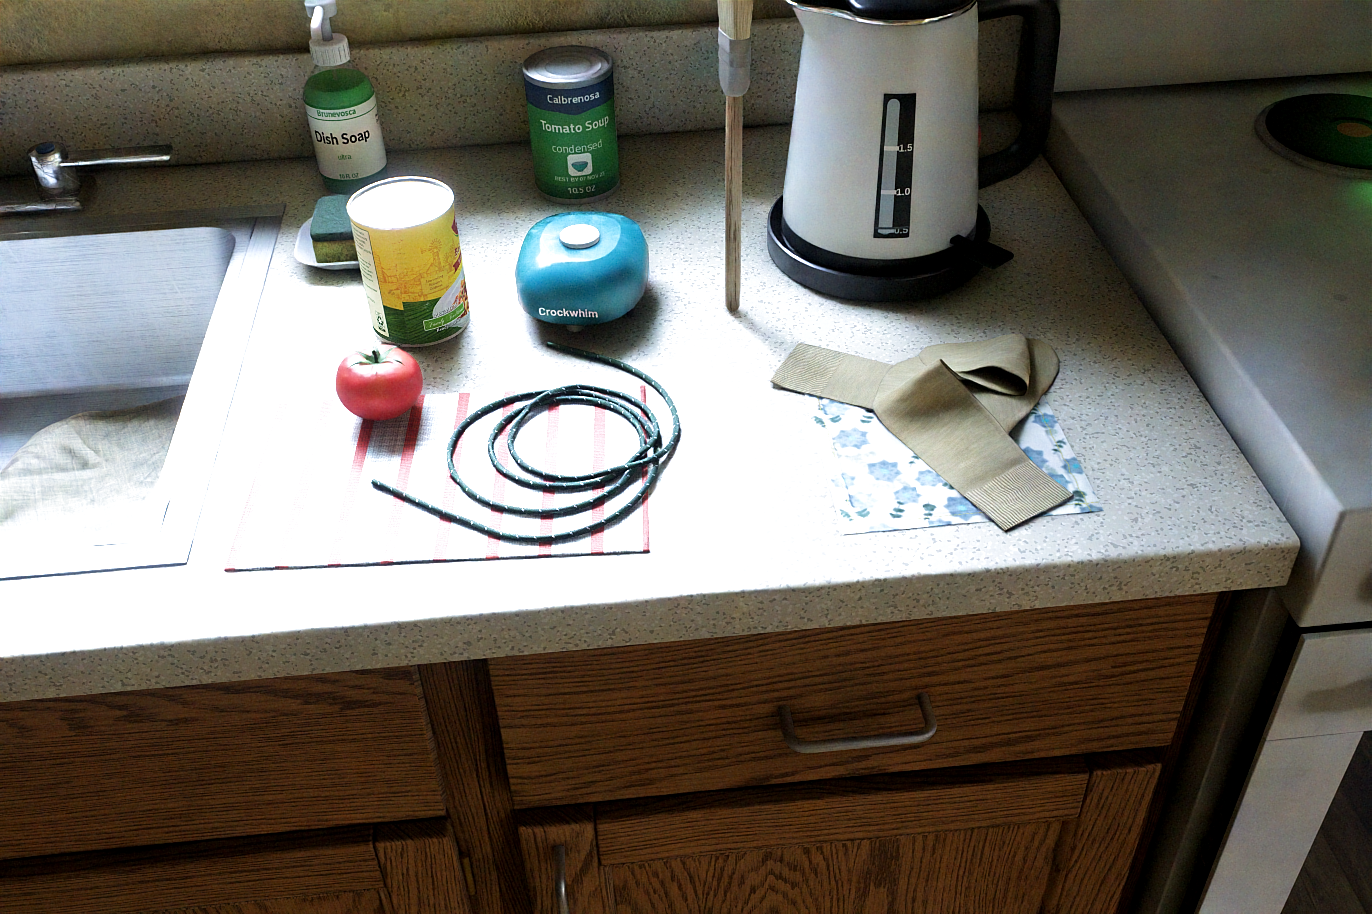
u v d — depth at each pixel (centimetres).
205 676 79.6
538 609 79.1
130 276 117.2
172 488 88.1
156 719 85.5
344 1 118.4
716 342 100.1
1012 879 108.9
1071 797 101.1
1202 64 121.7
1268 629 90.2
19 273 116.0
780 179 119.8
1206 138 115.9
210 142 123.3
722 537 83.4
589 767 93.0
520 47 120.6
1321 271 98.8
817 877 105.9
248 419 94.0
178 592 80.8
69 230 115.2
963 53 95.7
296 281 108.2
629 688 88.2
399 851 96.9
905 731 94.0
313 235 107.1
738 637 86.2
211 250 116.5
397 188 99.1
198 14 117.9
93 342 120.5
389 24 120.1
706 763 94.0
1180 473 87.1
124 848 96.8
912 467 88.1
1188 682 93.7
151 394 121.9
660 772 94.2
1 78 117.7
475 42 120.2
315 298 106.2
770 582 80.2
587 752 92.0
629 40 121.2
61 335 119.8
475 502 86.2
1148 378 95.3
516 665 85.8
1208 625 93.3
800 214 104.3
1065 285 105.0
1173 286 98.7
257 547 83.4
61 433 114.8
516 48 120.7
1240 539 82.2
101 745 86.6
